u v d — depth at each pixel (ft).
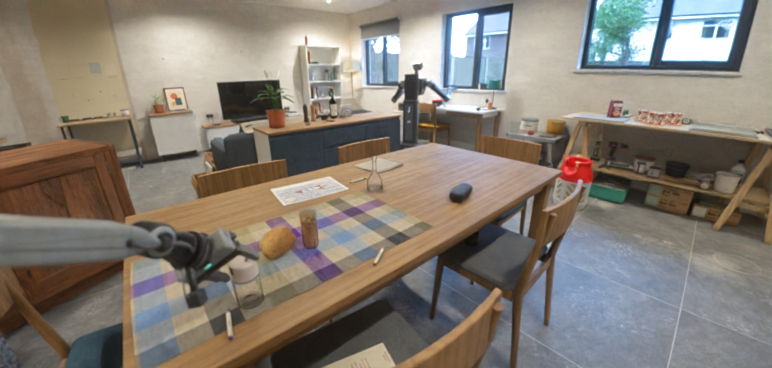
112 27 12.883
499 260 4.142
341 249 2.799
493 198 3.878
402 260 2.625
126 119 12.769
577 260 6.477
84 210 5.397
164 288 2.266
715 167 8.654
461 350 1.719
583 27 10.564
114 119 12.503
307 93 19.536
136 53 13.747
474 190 4.152
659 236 7.283
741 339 4.224
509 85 13.284
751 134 6.604
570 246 7.017
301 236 3.032
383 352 2.771
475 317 1.761
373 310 3.319
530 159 6.189
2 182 4.229
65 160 5.015
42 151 5.289
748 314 4.680
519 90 12.990
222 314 2.021
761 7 7.093
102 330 2.978
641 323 4.720
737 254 6.359
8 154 5.137
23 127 11.661
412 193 4.086
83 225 1.028
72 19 11.867
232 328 1.910
